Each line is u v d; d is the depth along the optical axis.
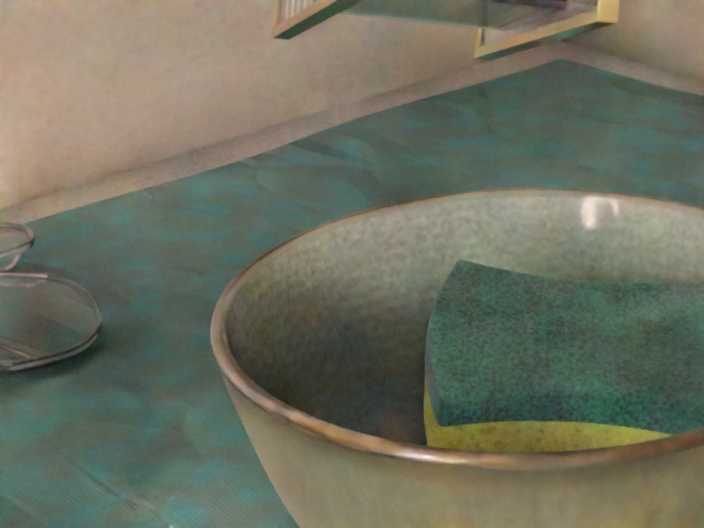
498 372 0.492
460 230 0.597
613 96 0.941
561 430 0.491
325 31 0.948
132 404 0.655
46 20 0.843
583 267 0.596
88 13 0.856
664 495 0.449
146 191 0.852
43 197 0.861
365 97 0.977
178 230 0.808
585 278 0.596
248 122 0.933
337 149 0.890
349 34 0.958
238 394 0.485
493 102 0.943
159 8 0.880
